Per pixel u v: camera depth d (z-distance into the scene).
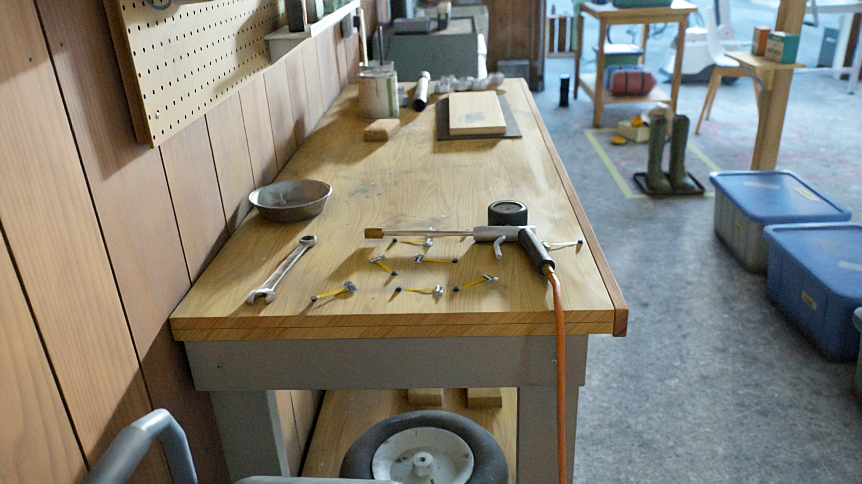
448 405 1.703
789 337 2.320
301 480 0.646
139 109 0.790
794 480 1.726
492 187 1.280
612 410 2.009
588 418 1.981
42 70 0.633
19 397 0.590
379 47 1.904
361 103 1.794
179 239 0.926
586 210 3.461
